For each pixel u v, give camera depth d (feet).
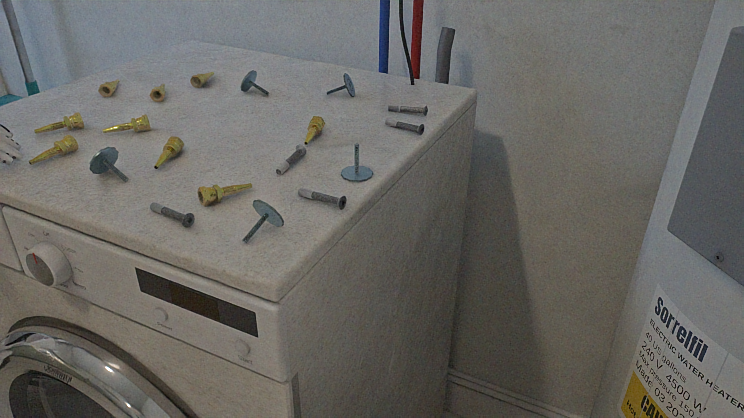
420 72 3.539
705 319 1.876
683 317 1.970
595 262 3.602
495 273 3.976
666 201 2.091
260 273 1.750
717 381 1.879
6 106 2.829
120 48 4.586
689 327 1.948
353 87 3.030
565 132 3.311
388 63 3.607
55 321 2.520
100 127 2.635
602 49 3.023
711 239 1.749
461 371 4.550
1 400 2.765
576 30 3.036
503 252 3.869
